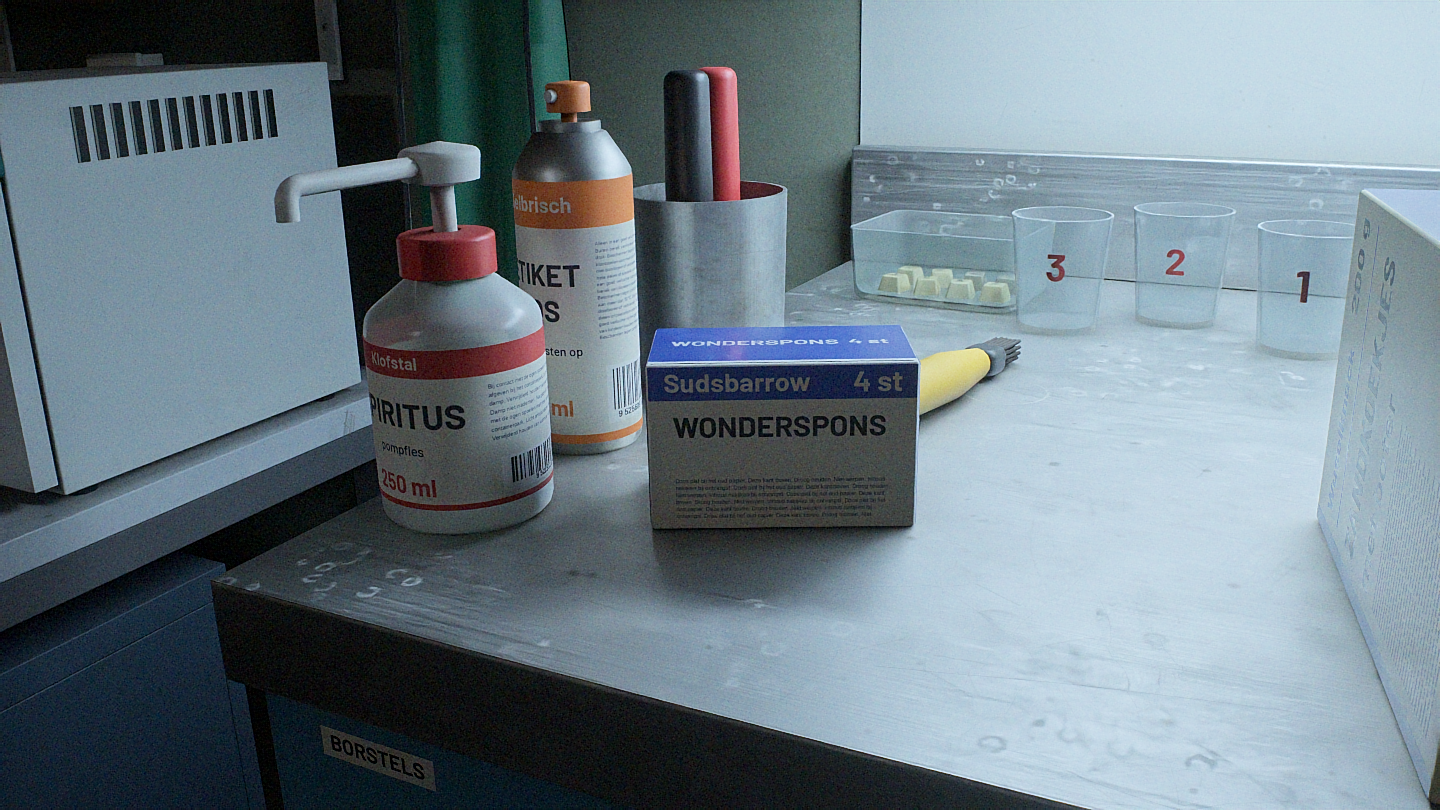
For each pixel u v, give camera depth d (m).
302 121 1.050
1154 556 0.427
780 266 0.625
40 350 0.854
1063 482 0.496
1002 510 0.470
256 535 1.420
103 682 0.996
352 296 1.241
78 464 0.893
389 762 0.413
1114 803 0.293
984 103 0.893
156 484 0.940
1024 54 0.870
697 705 0.340
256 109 1.003
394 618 0.394
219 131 0.972
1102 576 0.413
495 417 0.445
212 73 0.959
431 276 0.440
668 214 0.594
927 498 0.483
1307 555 0.424
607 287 0.521
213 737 1.110
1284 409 0.580
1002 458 0.525
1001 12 0.869
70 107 0.851
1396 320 0.354
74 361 0.880
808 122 0.963
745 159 0.997
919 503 0.479
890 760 0.314
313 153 1.066
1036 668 0.355
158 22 1.261
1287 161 0.796
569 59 1.046
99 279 0.890
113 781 1.015
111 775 1.012
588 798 0.374
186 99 0.939
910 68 0.911
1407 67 0.762
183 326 0.964
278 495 1.060
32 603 0.857
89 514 0.889
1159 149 0.846
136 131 0.903
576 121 0.519
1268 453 0.523
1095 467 0.512
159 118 0.919
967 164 0.893
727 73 0.615
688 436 0.447
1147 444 0.538
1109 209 0.856
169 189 0.936
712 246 0.596
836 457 0.448
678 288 0.605
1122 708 0.334
